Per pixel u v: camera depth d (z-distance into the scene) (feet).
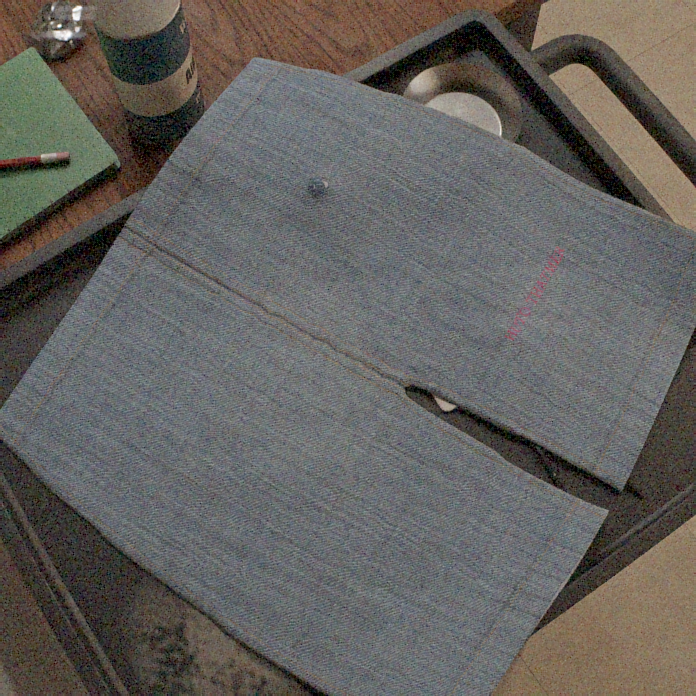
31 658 2.835
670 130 2.599
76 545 2.269
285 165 2.511
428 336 2.417
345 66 3.010
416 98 2.627
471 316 2.424
